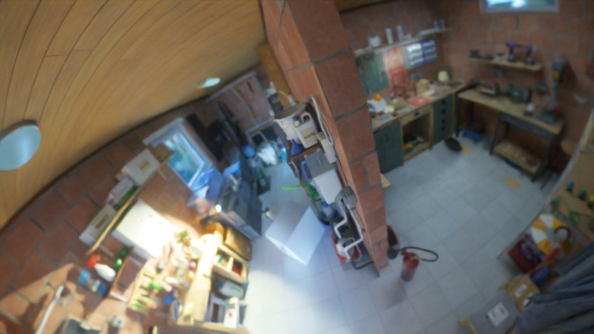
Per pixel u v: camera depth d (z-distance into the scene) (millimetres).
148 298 889
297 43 473
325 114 646
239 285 1889
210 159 3059
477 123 1900
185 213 1902
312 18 377
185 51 794
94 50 248
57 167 480
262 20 939
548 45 559
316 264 1820
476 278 944
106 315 512
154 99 1220
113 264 756
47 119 225
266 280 1870
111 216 829
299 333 1249
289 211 1867
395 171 2415
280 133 2555
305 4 353
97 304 498
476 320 522
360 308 1262
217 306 1572
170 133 2275
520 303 415
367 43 1926
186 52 818
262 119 4702
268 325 1396
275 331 1324
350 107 541
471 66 1737
